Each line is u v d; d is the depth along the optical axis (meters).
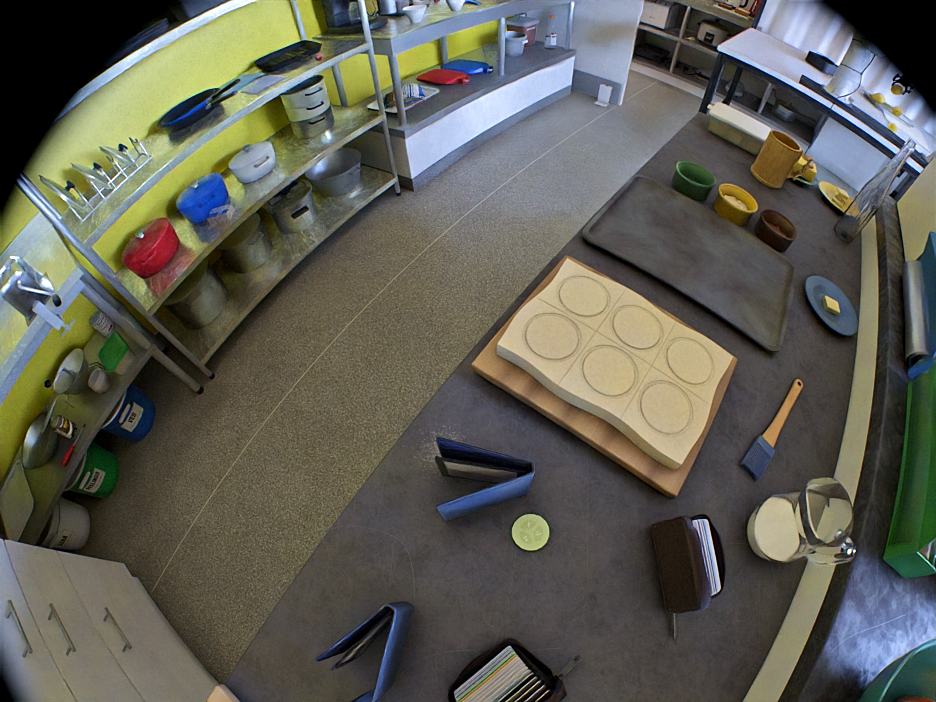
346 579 0.465
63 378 1.056
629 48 1.903
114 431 1.307
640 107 2.400
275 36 1.064
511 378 0.519
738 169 0.765
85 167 0.686
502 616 0.455
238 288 1.582
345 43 1.103
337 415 1.511
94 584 0.907
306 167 1.334
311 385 1.554
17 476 0.987
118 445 1.464
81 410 1.091
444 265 1.752
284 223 1.611
